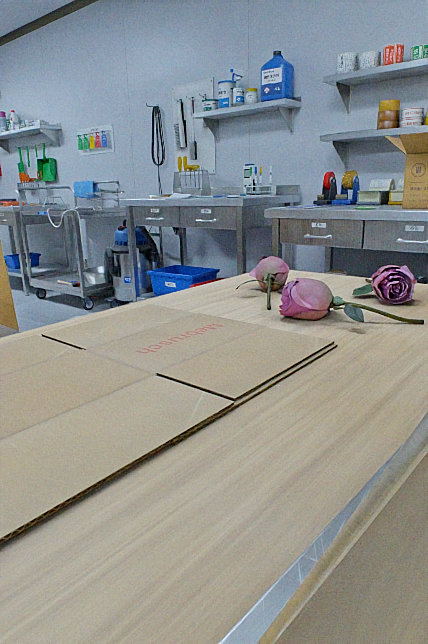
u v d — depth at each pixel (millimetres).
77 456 322
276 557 238
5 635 199
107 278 3557
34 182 4503
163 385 435
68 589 222
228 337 568
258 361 488
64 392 426
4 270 2187
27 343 568
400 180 2324
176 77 3253
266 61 2784
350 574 226
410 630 196
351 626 199
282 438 351
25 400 411
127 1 3383
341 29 2461
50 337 592
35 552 246
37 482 294
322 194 2546
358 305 635
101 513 275
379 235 1920
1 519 261
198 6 3002
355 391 427
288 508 275
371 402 405
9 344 566
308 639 194
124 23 3452
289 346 530
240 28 2844
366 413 386
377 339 568
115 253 3344
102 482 297
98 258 4331
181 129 3272
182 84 3220
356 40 2425
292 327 626
